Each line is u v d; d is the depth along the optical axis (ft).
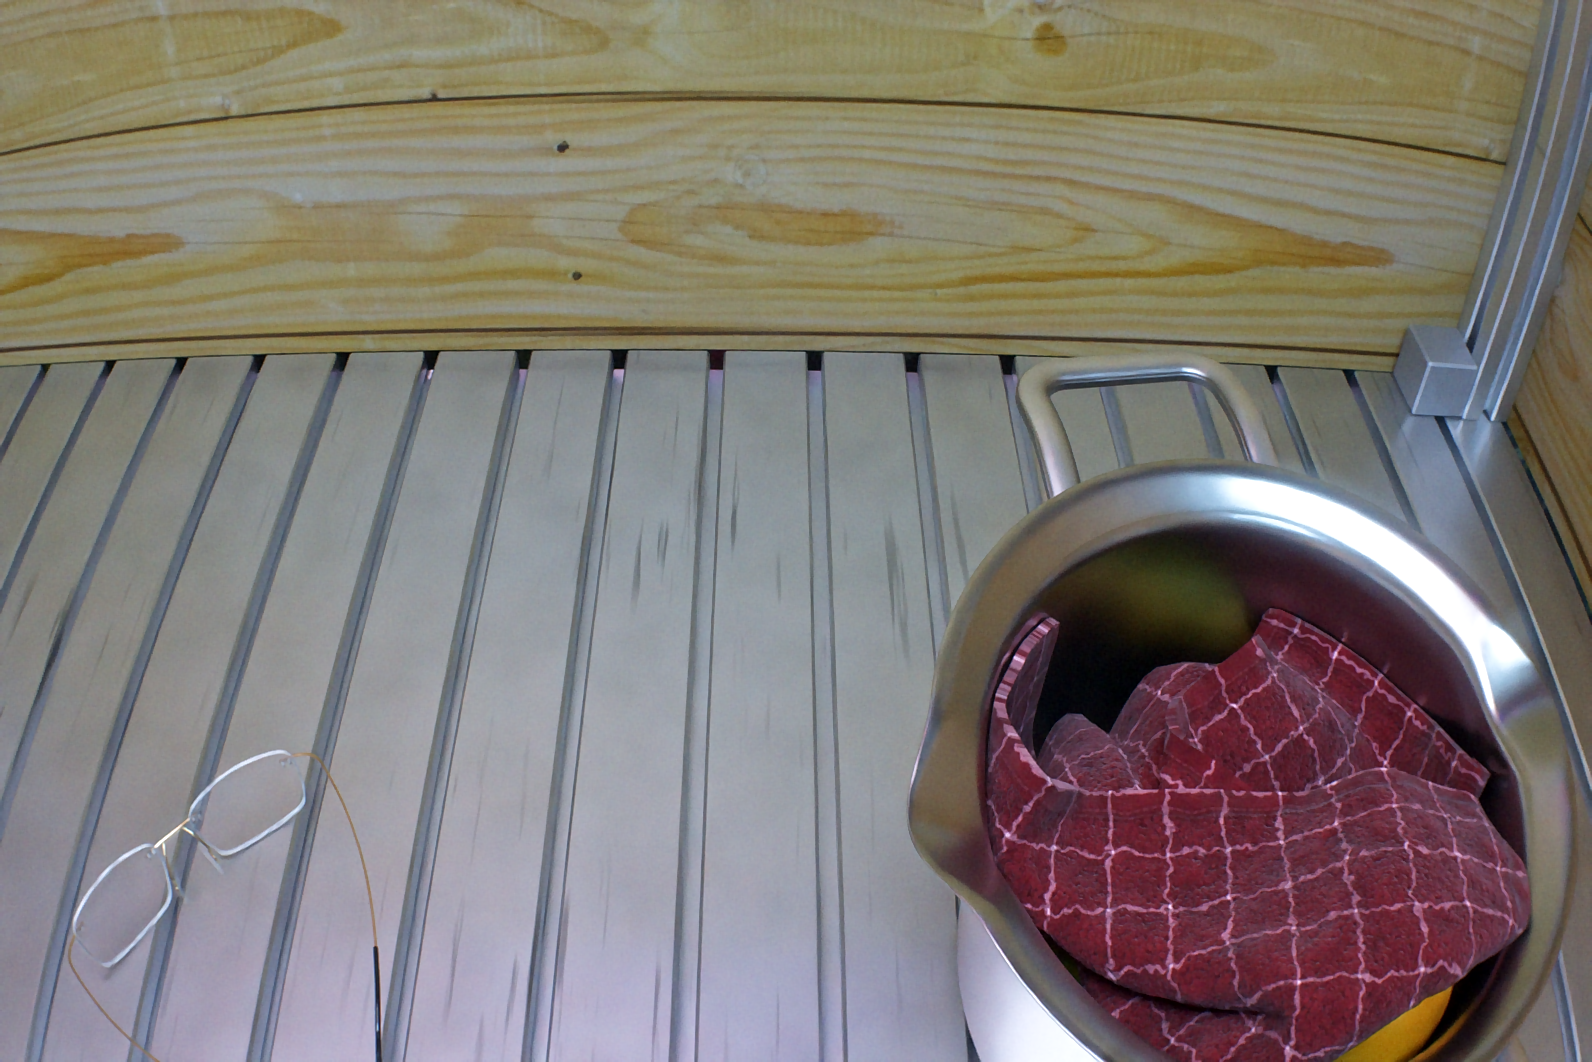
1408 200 2.046
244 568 1.901
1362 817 1.134
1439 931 0.993
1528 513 2.040
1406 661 1.381
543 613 1.859
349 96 1.932
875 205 2.087
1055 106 1.963
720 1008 1.452
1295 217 2.083
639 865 1.582
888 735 1.726
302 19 1.836
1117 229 2.111
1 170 1.956
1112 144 2.005
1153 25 1.863
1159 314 2.225
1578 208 1.876
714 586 1.904
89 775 1.618
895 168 2.042
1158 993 1.112
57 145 1.939
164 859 1.539
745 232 2.121
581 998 1.454
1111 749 1.333
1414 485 2.082
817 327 2.249
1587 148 1.793
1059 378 1.552
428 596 1.875
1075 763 1.341
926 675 1.796
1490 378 2.139
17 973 1.384
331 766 1.662
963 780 1.194
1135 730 1.407
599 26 1.874
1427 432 2.181
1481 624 1.290
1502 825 1.191
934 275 2.177
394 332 2.242
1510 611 1.879
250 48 1.861
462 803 1.634
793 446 2.110
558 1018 1.435
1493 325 2.068
